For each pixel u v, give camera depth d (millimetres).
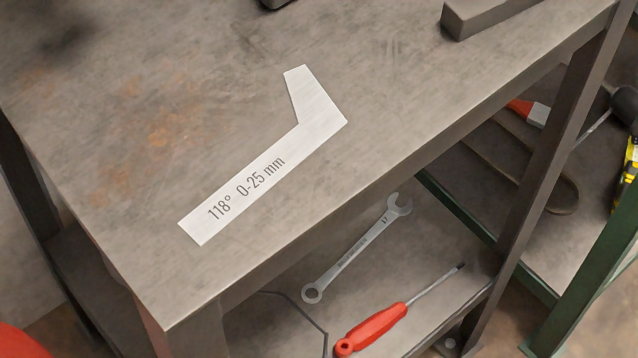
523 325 1411
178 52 614
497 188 1341
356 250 1132
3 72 585
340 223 581
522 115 1427
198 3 645
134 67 601
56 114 568
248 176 553
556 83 1488
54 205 1140
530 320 1418
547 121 928
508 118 1430
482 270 1138
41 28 614
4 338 901
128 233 519
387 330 1056
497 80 628
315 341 1051
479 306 1284
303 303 1082
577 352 1386
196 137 570
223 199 541
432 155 625
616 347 1397
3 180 1045
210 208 535
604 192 1356
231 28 633
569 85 869
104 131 564
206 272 510
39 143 552
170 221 528
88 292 1053
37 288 1257
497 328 1403
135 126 570
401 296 1103
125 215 527
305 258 1123
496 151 1385
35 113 567
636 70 1528
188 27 629
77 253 1085
